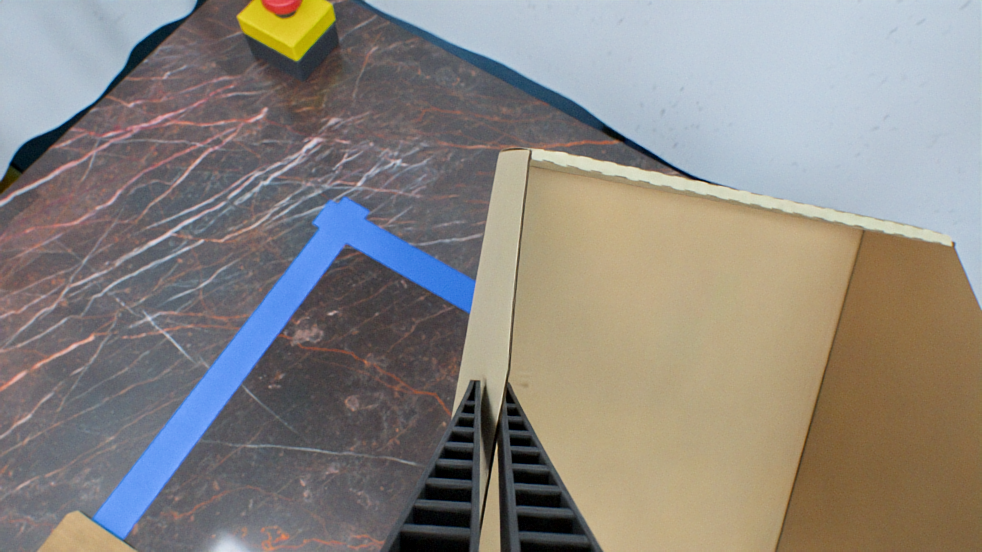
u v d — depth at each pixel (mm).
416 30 1793
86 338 483
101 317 490
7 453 446
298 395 480
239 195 543
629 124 588
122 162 545
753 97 479
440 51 626
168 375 477
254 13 556
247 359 487
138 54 1136
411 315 514
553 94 1747
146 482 446
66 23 506
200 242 522
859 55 411
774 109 481
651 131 578
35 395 463
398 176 565
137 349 483
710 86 493
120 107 567
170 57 593
